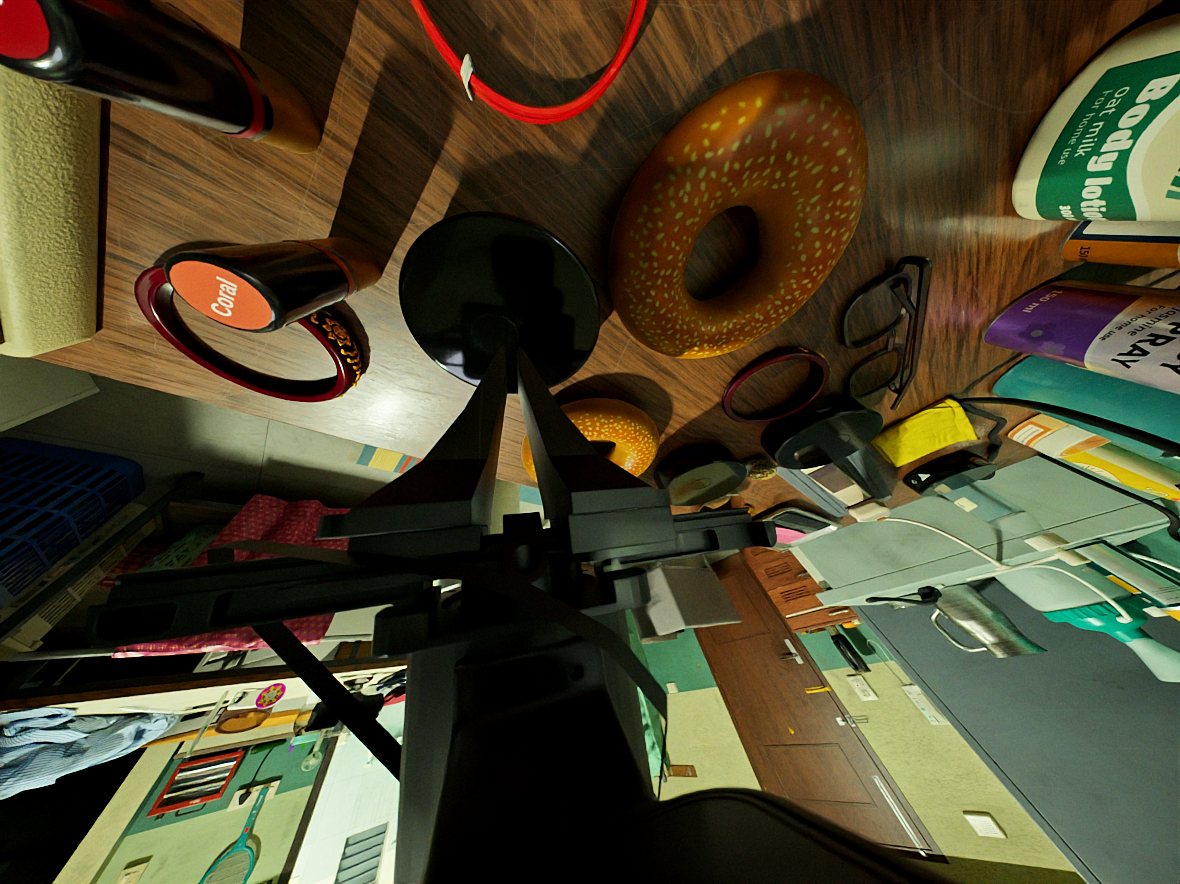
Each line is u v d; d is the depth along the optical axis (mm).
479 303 110
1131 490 357
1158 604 330
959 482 362
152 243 102
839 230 107
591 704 51
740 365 190
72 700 613
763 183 95
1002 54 100
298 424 169
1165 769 507
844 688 2090
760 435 256
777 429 233
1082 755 560
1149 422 185
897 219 136
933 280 164
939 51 97
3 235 80
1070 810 548
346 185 99
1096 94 102
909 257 143
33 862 2055
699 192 92
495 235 95
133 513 1075
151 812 1491
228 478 1073
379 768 3523
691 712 2738
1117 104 99
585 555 69
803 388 213
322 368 146
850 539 534
